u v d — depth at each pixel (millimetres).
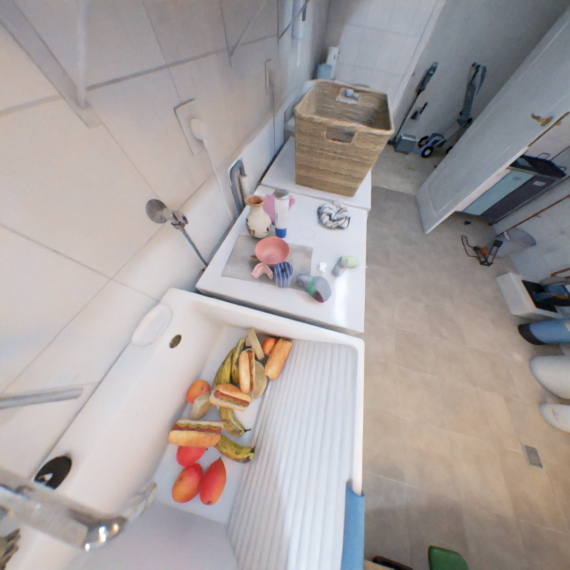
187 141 369
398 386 1134
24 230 193
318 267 532
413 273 1640
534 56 1242
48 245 213
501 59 2246
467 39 2184
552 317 1392
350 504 264
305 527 299
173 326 383
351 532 249
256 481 423
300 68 1007
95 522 140
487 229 2107
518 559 806
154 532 371
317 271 524
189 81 341
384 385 1128
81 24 145
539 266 1634
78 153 218
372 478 900
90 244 254
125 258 309
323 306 466
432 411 1078
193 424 471
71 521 138
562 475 977
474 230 2073
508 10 1970
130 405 320
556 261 1532
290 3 674
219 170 509
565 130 1544
